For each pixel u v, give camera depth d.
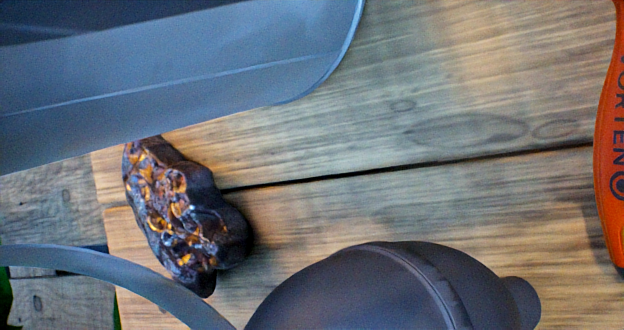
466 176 0.344
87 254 0.362
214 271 0.425
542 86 0.321
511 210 0.334
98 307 1.703
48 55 0.271
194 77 0.318
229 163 0.421
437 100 0.348
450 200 0.350
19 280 1.858
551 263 0.326
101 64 0.286
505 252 0.337
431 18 0.346
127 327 0.482
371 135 0.369
